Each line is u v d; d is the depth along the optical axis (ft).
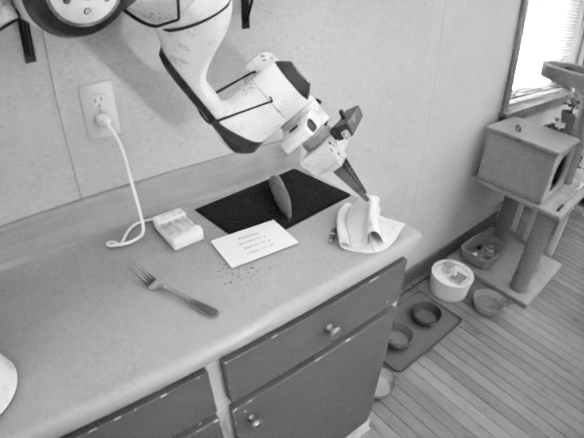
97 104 2.367
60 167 2.411
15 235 2.339
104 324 1.998
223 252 2.524
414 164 4.967
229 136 2.114
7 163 2.176
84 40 2.154
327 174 4.040
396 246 2.606
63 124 2.305
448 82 4.651
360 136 4.091
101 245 2.599
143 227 2.617
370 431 4.219
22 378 1.660
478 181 5.810
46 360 1.768
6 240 2.310
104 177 2.639
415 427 4.234
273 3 2.810
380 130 4.248
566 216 6.410
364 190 2.655
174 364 1.805
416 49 4.020
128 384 1.691
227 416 2.419
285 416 2.775
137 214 2.861
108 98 2.399
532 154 5.010
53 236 2.516
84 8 0.991
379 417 4.382
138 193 2.794
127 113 2.541
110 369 1.756
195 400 2.038
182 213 2.779
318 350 2.601
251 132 2.135
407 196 5.203
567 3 6.172
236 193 3.195
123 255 2.509
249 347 2.143
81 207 2.564
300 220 2.857
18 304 2.085
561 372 4.712
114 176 2.682
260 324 2.047
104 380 1.700
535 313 5.691
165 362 1.805
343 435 3.794
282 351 2.334
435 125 4.881
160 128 2.740
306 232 2.744
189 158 2.997
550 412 4.220
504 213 6.834
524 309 5.778
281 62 2.078
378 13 3.473
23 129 2.157
